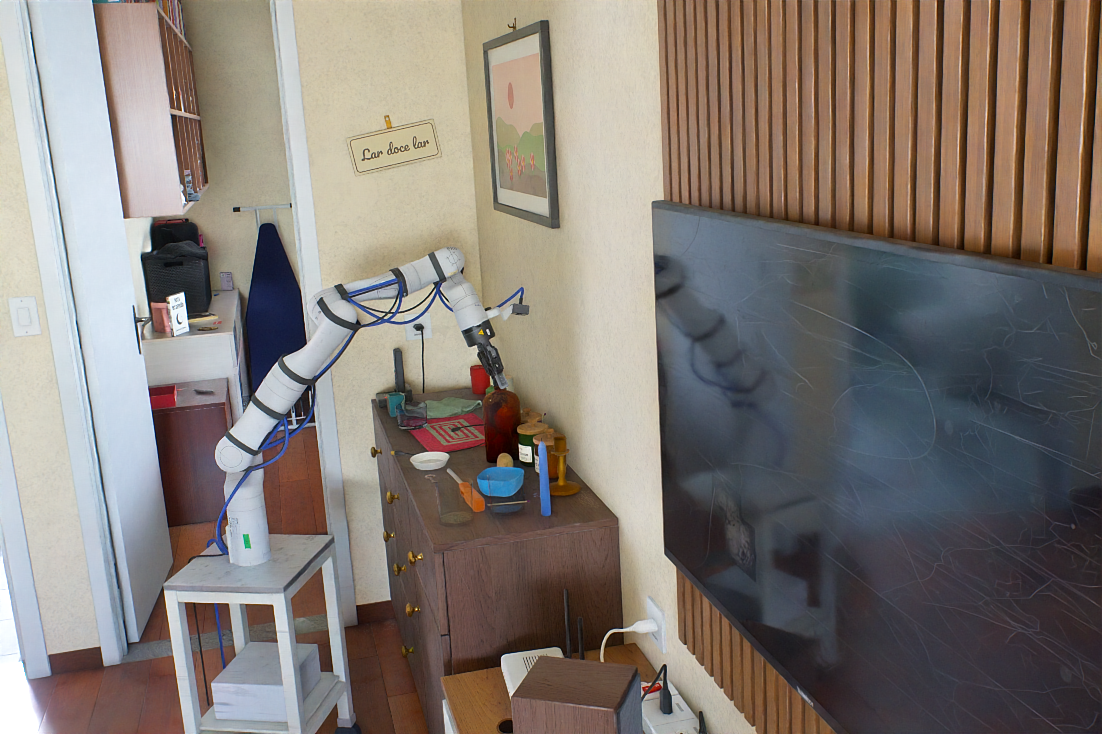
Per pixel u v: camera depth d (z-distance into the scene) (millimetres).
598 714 1671
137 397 3985
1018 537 871
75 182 3412
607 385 2305
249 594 2579
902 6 1074
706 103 1569
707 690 1916
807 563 1244
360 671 3396
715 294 1417
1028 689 880
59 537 3409
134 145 4140
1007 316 854
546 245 2680
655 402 2015
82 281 3390
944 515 968
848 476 1129
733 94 1475
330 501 3596
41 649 3455
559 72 2394
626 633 2375
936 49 1031
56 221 3272
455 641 2296
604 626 2378
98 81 3843
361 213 3440
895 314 1008
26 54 3147
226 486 2671
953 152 1021
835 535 1171
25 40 3153
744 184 1480
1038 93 901
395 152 3415
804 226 1172
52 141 3290
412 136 3418
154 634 3730
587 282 2365
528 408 2808
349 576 3665
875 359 1051
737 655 1688
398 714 3135
